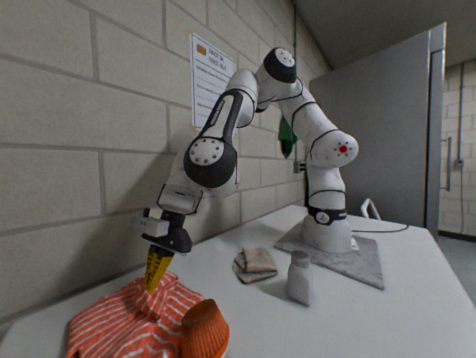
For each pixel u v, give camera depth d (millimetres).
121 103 471
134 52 493
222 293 341
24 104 346
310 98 491
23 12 343
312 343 241
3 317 331
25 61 347
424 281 363
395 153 1024
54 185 379
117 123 464
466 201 2095
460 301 309
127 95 481
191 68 633
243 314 292
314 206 514
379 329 260
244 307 306
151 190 534
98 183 437
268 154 1053
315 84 1377
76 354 227
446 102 2180
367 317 281
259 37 963
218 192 320
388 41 1683
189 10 625
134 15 492
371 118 1106
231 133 285
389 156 1045
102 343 229
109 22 449
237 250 517
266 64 431
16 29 337
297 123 509
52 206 377
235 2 810
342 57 1917
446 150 2198
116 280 389
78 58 405
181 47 603
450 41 1702
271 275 383
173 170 346
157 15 540
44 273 370
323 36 1599
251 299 324
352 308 299
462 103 2085
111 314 274
